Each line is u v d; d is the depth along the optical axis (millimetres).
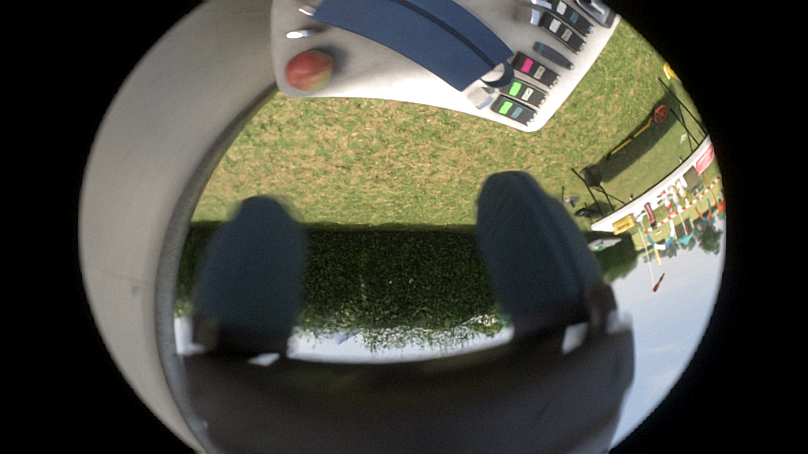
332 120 1022
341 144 1234
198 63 91
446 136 1217
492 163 1491
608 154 1133
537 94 259
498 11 107
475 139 1236
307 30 123
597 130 913
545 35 125
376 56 221
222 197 1598
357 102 918
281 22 108
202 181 227
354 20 88
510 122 363
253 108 330
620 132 814
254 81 304
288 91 259
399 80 275
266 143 1089
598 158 1233
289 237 66
